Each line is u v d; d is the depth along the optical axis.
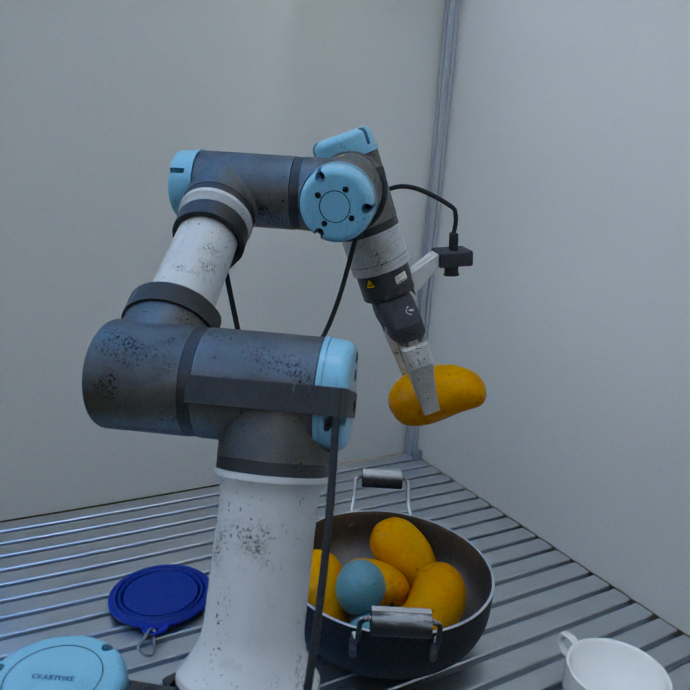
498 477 1.104
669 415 0.810
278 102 1.029
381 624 0.594
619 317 0.868
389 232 0.617
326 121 1.076
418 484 1.187
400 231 0.632
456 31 1.133
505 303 1.062
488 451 1.122
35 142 0.880
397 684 0.694
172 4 0.922
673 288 0.795
